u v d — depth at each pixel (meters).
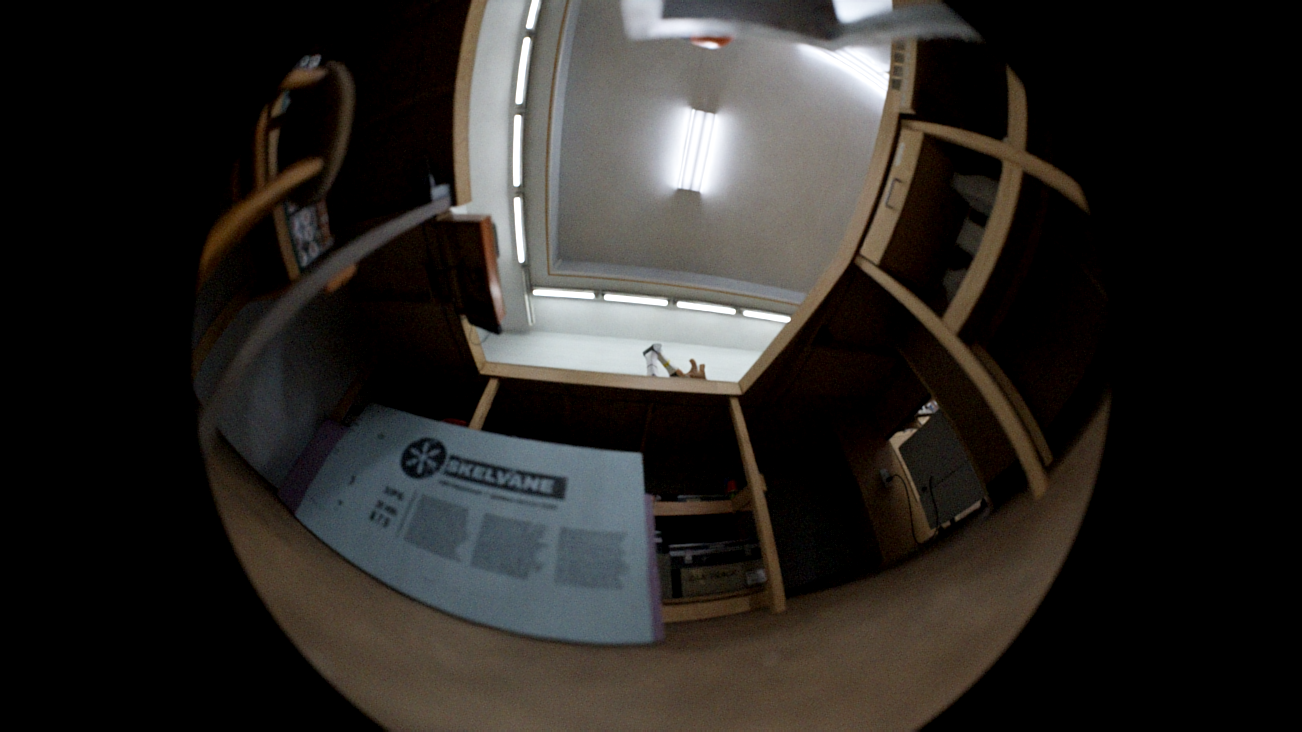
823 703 0.058
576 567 0.532
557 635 0.368
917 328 0.826
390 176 0.549
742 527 1.445
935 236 0.569
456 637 0.205
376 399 1.044
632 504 0.730
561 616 0.412
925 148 0.378
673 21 0.195
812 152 1.499
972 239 0.351
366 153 0.445
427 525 0.483
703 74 1.171
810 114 1.286
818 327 1.005
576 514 0.664
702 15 0.183
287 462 0.352
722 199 1.824
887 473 1.079
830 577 1.145
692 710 0.102
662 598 0.801
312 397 0.570
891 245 0.624
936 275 0.671
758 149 1.540
